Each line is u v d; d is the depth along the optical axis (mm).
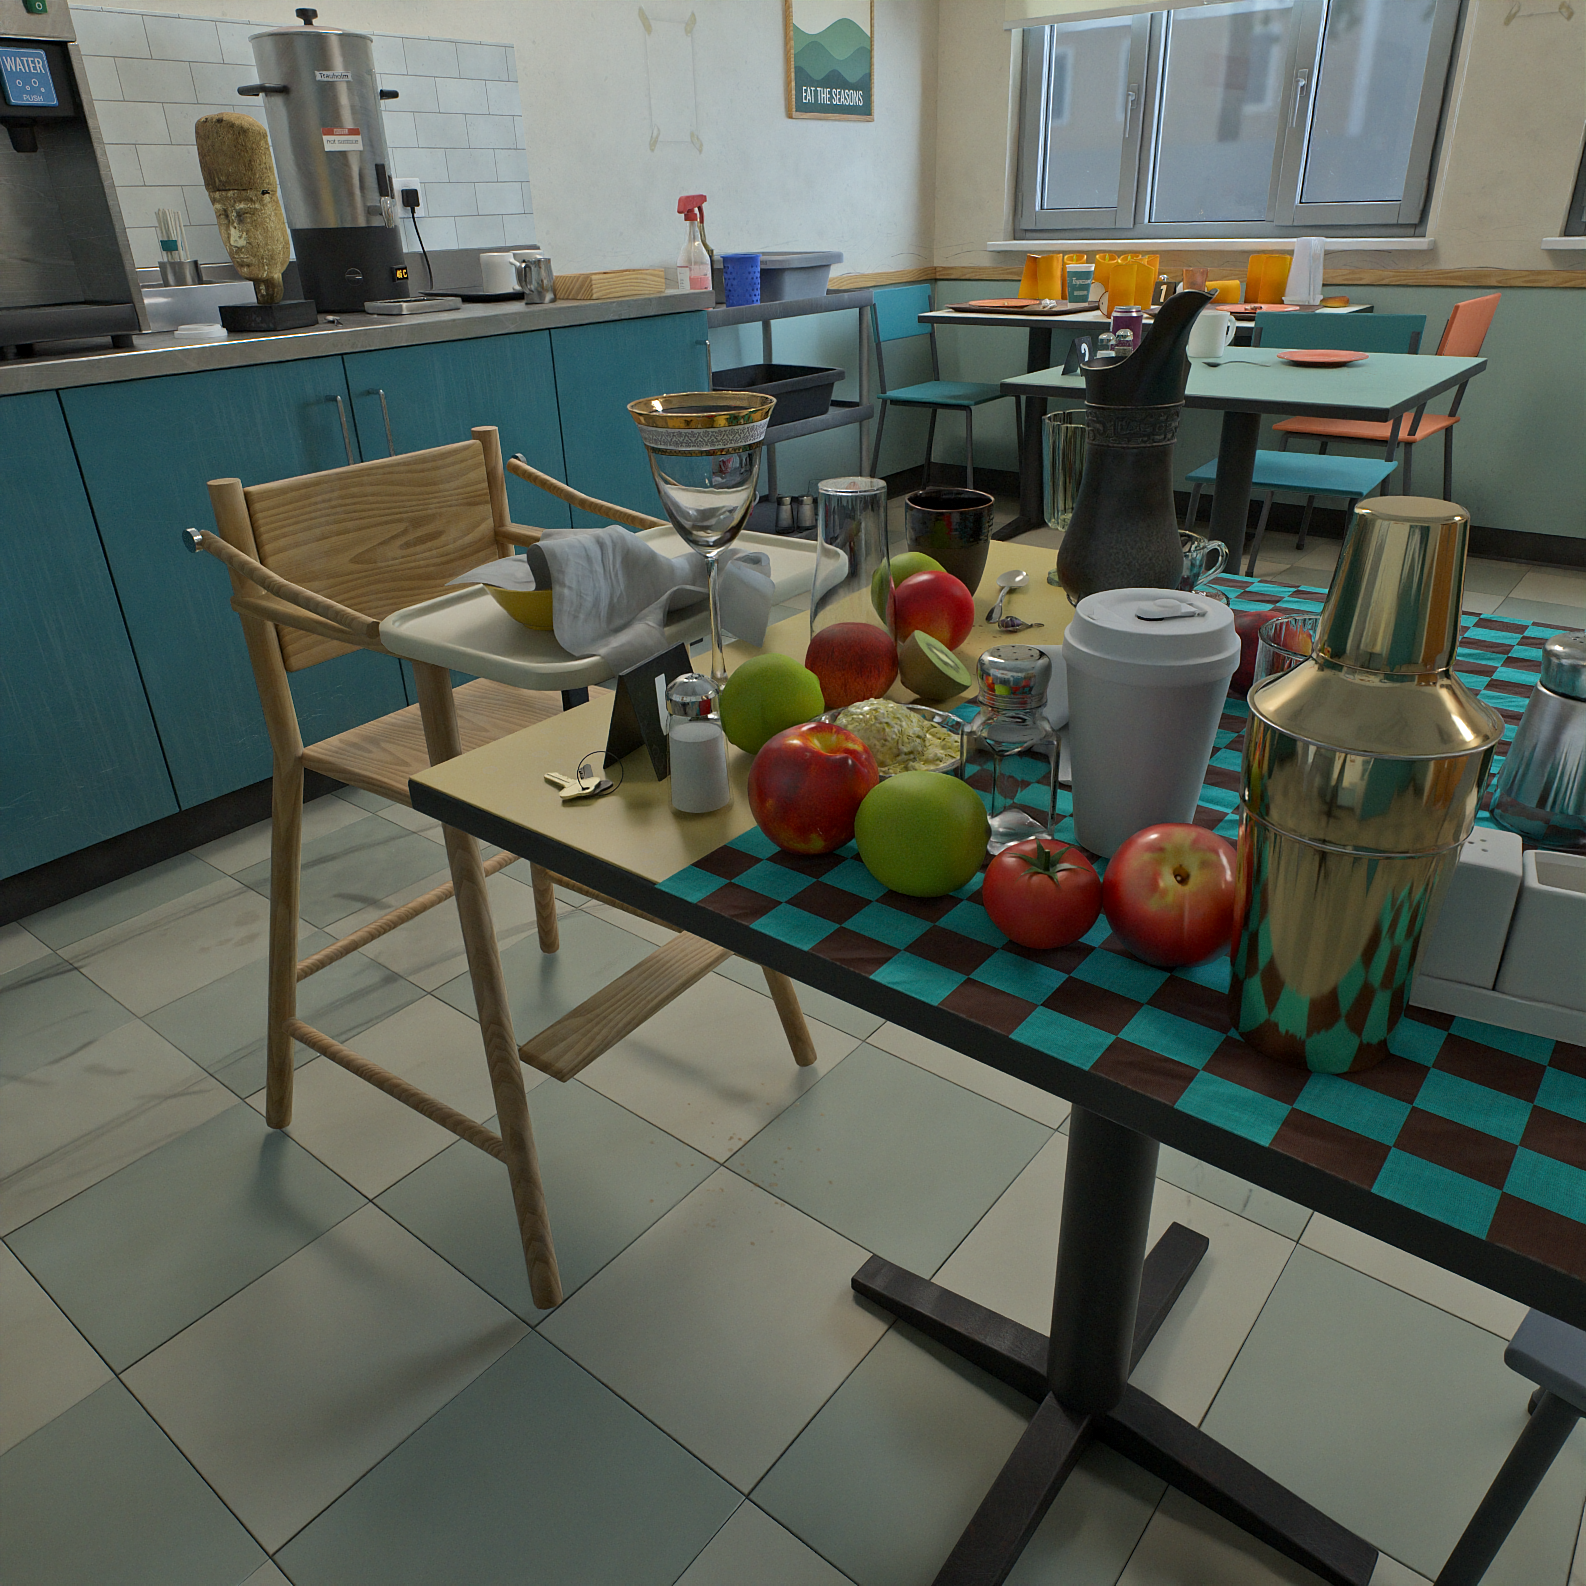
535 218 3166
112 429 1929
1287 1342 1245
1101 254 4071
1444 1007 538
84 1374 1253
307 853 2265
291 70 2338
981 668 648
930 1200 1435
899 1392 1206
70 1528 1105
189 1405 1217
